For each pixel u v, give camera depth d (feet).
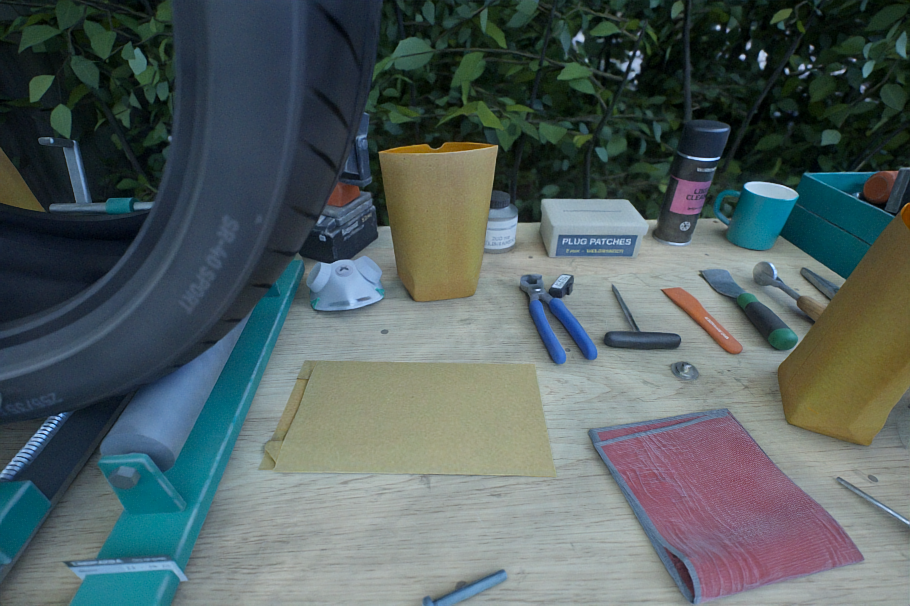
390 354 1.782
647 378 1.678
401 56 3.142
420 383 1.626
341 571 1.114
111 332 0.906
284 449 1.388
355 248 2.426
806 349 1.505
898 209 2.393
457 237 1.932
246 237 0.791
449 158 1.755
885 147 5.500
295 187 0.774
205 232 0.786
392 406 1.530
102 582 1.002
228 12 0.604
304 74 0.663
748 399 1.593
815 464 1.374
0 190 1.881
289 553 1.149
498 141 3.624
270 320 1.802
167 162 0.781
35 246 1.634
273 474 1.337
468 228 1.927
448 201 1.841
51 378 0.960
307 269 2.323
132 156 4.163
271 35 0.615
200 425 1.365
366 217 2.452
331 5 0.643
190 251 0.810
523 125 2.633
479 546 1.166
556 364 1.739
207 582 1.092
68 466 1.282
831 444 1.435
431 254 1.951
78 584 1.087
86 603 0.967
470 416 1.500
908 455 1.402
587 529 1.205
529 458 1.381
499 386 1.628
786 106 5.765
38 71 4.008
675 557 1.127
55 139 1.613
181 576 1.050
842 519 1.231
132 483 1.016
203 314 0.881
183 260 0.821
